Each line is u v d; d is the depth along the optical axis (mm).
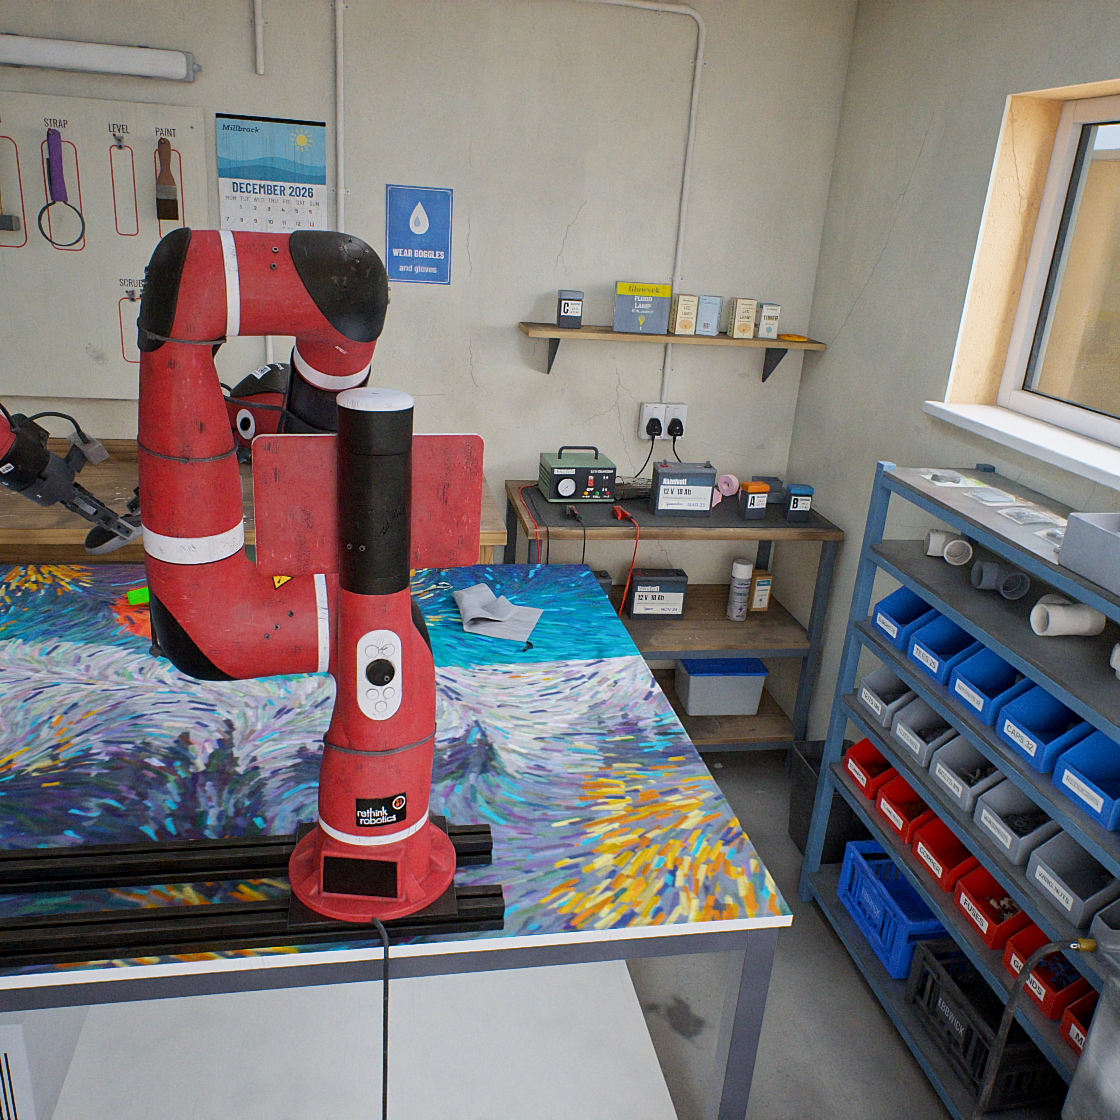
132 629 1944
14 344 2807
